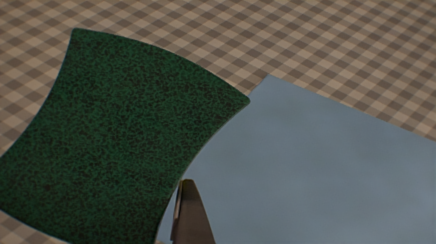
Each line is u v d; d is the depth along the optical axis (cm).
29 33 76.5
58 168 25.5
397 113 75.9
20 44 75.0
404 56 83.6
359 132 72.6
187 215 25.0
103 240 25.3
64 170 25.5
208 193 63.9
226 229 61.2
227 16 84.0
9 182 25.2
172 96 26.1
